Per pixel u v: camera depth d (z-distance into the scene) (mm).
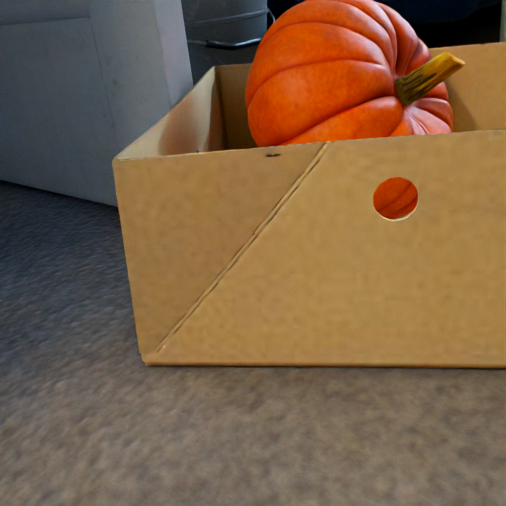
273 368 406
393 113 492
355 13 501
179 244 373
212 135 664
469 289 361
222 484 317
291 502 301
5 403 401
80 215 730
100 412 382
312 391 379
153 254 377
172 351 411
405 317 374
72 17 639
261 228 367
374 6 522
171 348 411
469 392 363
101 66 623
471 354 376
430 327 374
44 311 514
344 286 373
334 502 299
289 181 352
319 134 479
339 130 476
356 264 366
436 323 373
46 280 570
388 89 501
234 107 711
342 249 364
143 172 350
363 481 309
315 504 299
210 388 393
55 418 381
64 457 348
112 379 413
